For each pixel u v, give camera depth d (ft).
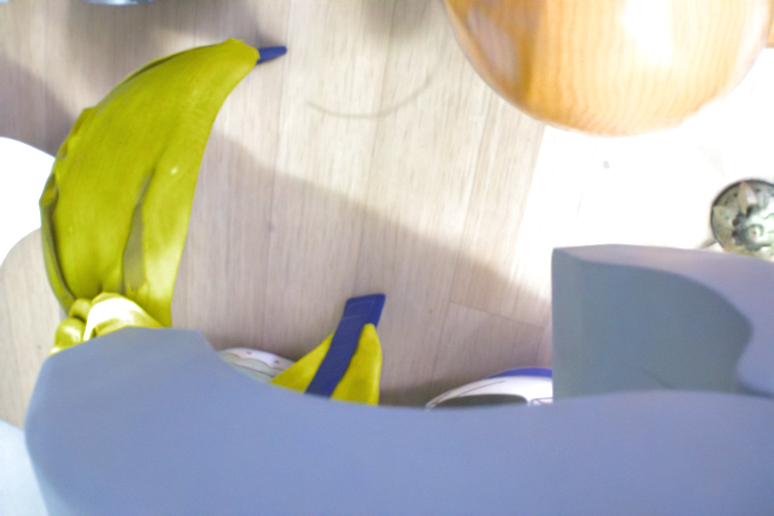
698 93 0.669
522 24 0.650
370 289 1.203
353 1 1.009
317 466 0.218
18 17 1.172
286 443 0.230
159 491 0.209
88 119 0.816
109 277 0.697
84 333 0.669
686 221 1.009
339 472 0.214
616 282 0.392
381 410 0.246
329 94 1.080
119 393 0.282
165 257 0.718
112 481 0.214
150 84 0.801
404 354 1.239
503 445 0.221
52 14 1.151
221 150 1.171
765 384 0.236
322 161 1.130
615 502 0.190
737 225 0.957
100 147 0.763
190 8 1.080
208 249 1.262
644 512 0.184
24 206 1.283
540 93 0.696
